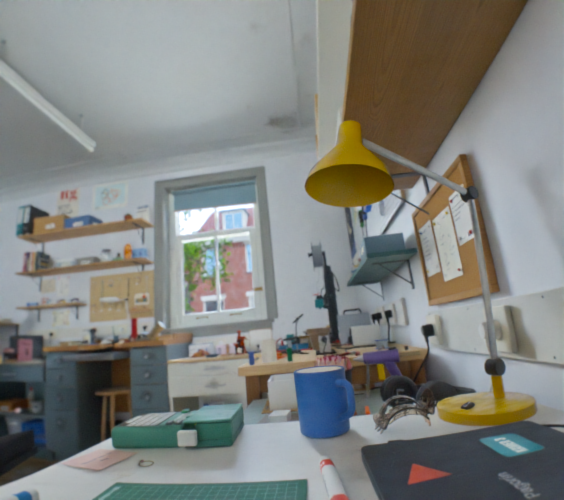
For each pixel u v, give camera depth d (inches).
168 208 137.88
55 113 87.52
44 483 13.41
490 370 20.25
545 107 17.06
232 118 113.13
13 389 113.91
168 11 71.00
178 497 12.24
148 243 130.66
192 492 12.66
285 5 73.07
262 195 130.01
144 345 96.34
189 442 18.22
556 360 17.62
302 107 111.02
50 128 104.96
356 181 21.60
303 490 12.22
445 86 23.66
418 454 13.06
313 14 76.12
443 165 32.52
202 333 119.61
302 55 88.82
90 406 101.77
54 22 67.87
